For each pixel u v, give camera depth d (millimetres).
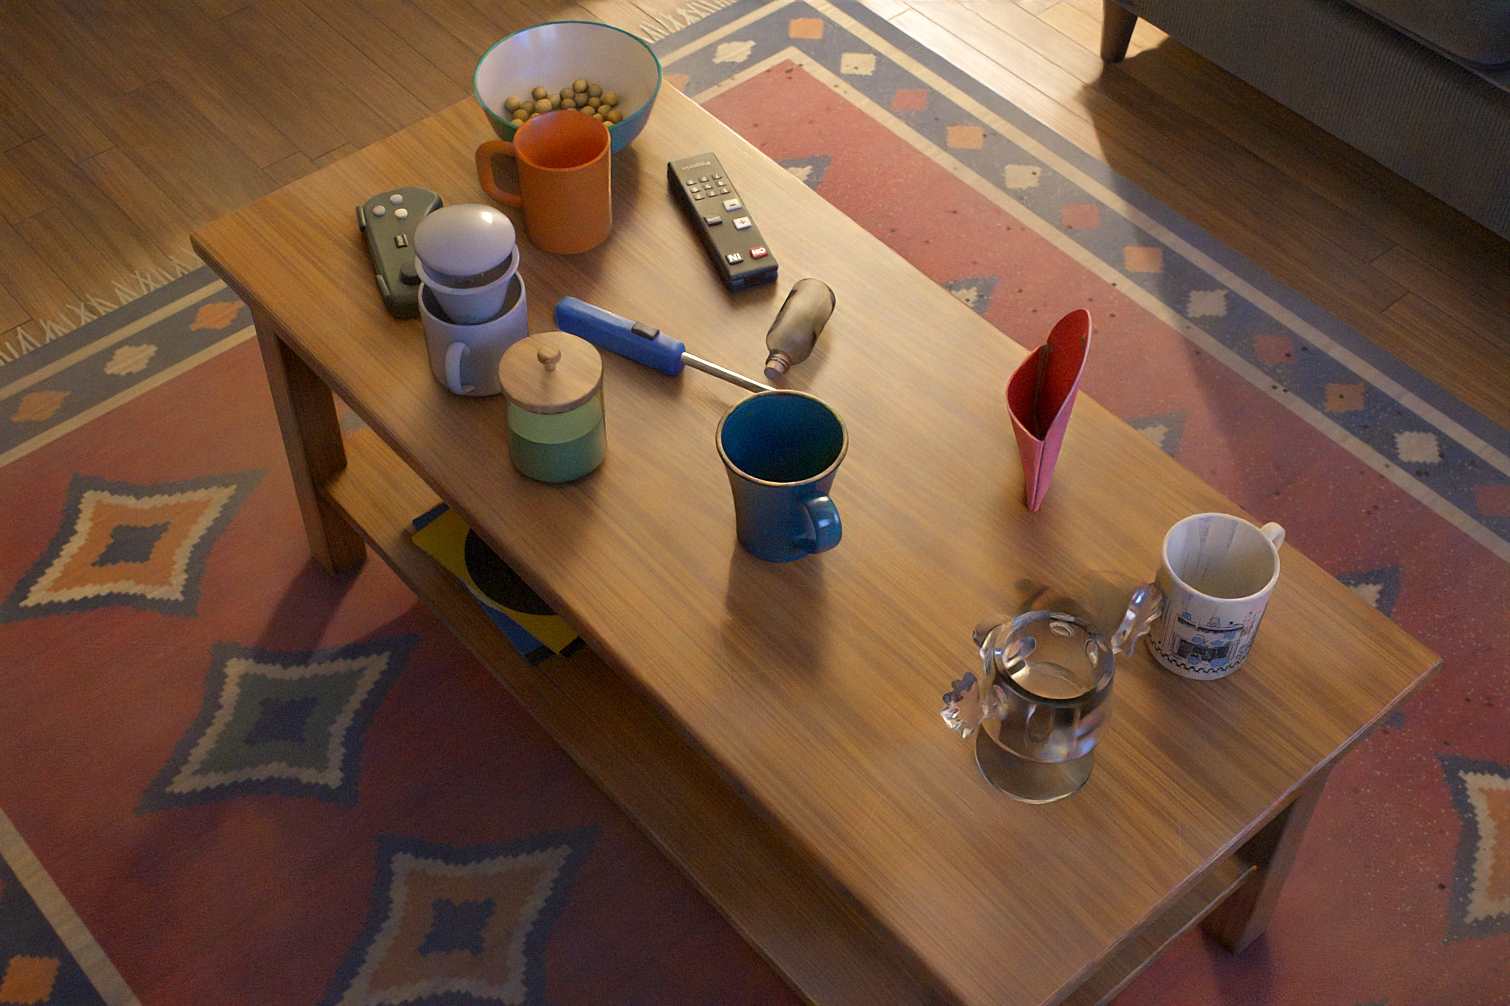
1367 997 1724
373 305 1671
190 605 1996
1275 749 1384
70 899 1775
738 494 1443
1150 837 1336
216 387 2198
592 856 1809
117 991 1716
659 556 1493
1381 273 2348
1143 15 2489
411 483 1916
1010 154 2480
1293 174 2467
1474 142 2190
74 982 1721
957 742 1385
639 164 1797
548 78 1846
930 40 2643
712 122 1838
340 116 2524
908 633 1448
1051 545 1504
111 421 2162
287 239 1725
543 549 1497
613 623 1451
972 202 2418
